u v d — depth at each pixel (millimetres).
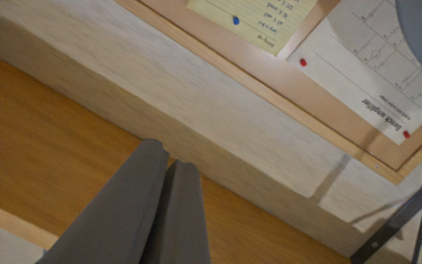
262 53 768
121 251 53
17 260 909
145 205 61
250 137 838
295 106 802
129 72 779
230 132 832
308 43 764
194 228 63
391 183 894
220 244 750
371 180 888
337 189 892
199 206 67
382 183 893
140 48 764
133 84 787
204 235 63
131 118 810
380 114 822
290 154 856
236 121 825
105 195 58
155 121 815
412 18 67
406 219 920
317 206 904
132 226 57
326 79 791
